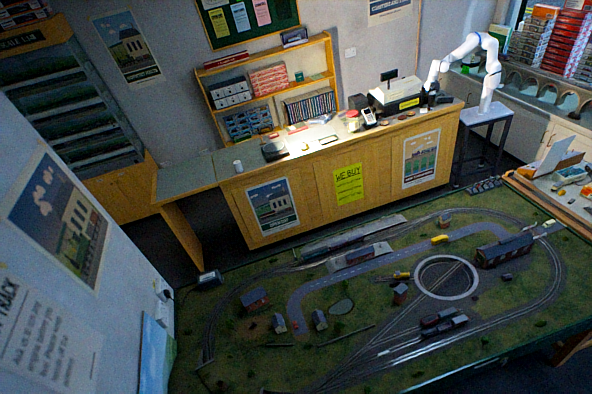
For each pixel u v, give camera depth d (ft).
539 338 4.756
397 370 4.849
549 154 6.527
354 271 6.248
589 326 5.110
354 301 5.798
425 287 5.845
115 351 4.036
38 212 3.600
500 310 5.198
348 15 11.920
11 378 2.604
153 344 4.963
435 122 9.706
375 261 6.324
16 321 2.829
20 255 3.142
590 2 9.839
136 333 4.679
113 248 4.912
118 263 4.897
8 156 3.492
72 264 3.829
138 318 4.891
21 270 3.087
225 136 13.532
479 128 13.247
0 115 3.615
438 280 5.776
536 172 6.888
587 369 7.080
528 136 11.159
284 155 9.004
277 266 6.695
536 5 11.372
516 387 7.084
